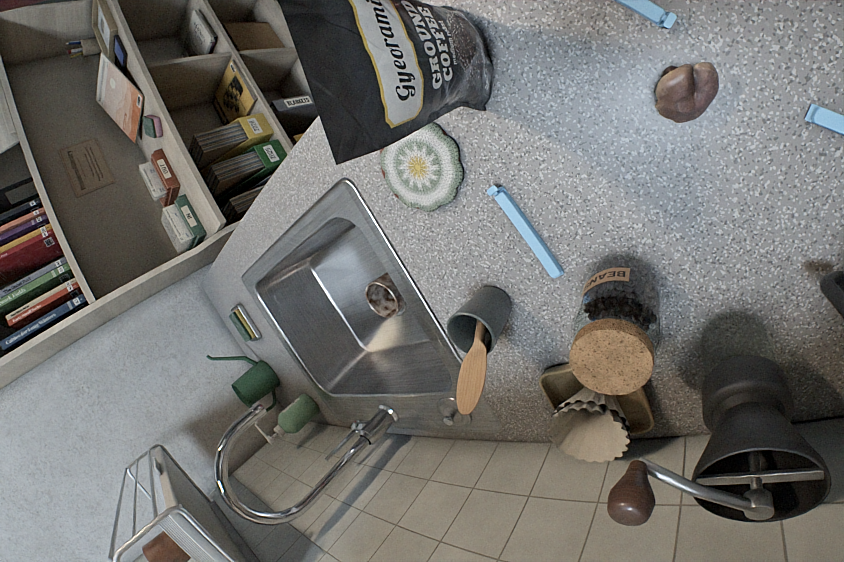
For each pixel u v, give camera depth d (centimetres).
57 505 62.7
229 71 113.6
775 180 18.6
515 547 34.1
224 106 125.3
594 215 30.2
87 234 89.5
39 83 83.4
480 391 33.4
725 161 20.7
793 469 12.9
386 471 63.5
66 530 61.7
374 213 47.2
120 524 72.1
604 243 30.7
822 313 18.9
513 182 33.8
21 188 76.3
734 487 17.1
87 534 65.0
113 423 81.6
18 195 75.4
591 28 22.5
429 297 48.5
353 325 95.0
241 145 110.3
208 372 106.3
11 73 76.3
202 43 111.9
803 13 12.5
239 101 118.1
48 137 84.4
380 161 41.5
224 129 105.3
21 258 63.4
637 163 25.6
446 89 22.7
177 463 85.0
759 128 17.9
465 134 34.3
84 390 78.7
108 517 70.7
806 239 18.3
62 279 69.8
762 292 22.3
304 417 91.3
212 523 56.1
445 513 45.7
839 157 14.6
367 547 46.1
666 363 31.3
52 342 65.4
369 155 43.0
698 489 15.1
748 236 21.7
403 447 68.6
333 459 78.2
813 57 13.3
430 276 46.6
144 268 100.2
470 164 35.6
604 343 22.7
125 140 103.9
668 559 22.1
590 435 36.8
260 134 113.1
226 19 136.7
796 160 16.9
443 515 45.5
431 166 37.5
